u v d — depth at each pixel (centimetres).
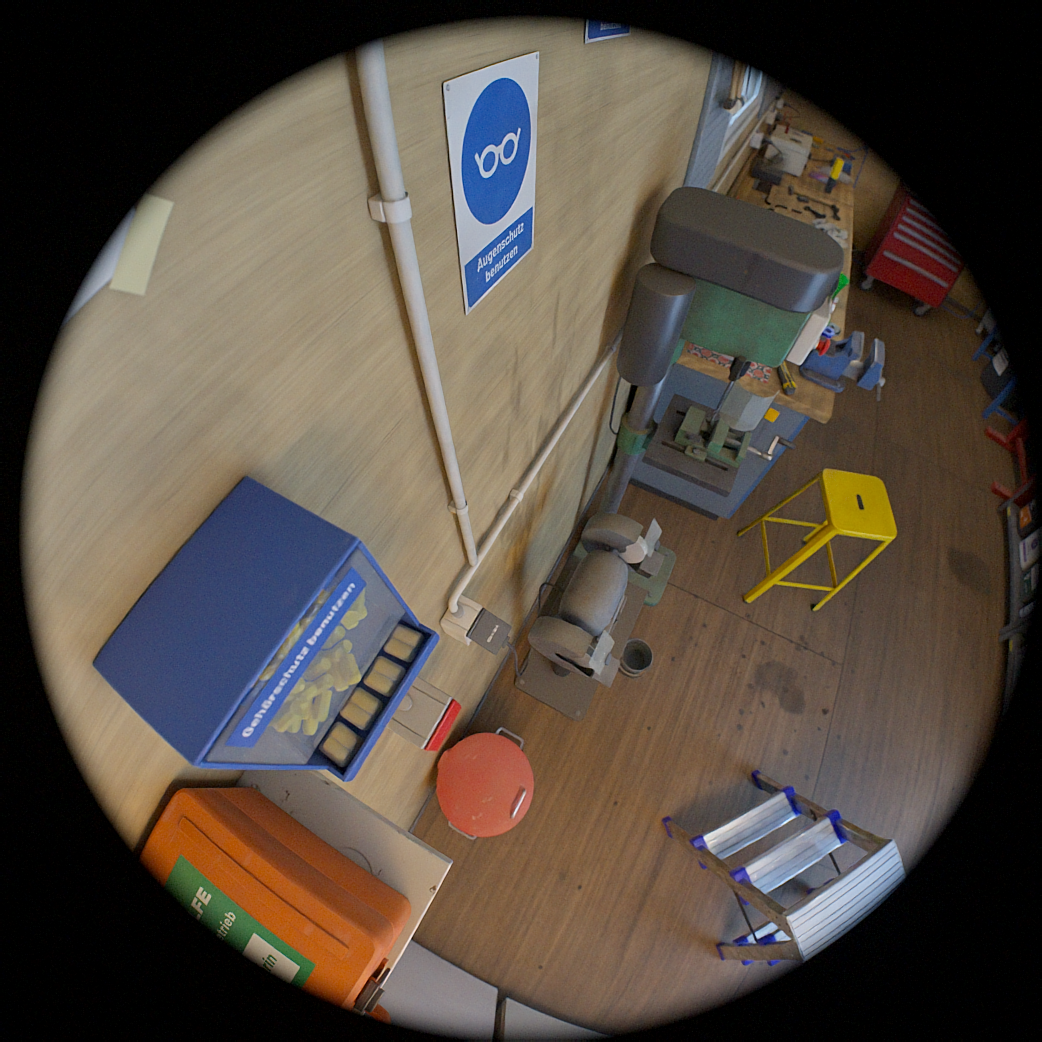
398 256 30.4
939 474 243.5
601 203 64.6
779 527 223.3
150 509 23.0
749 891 108.2
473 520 75.0
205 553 25.7
